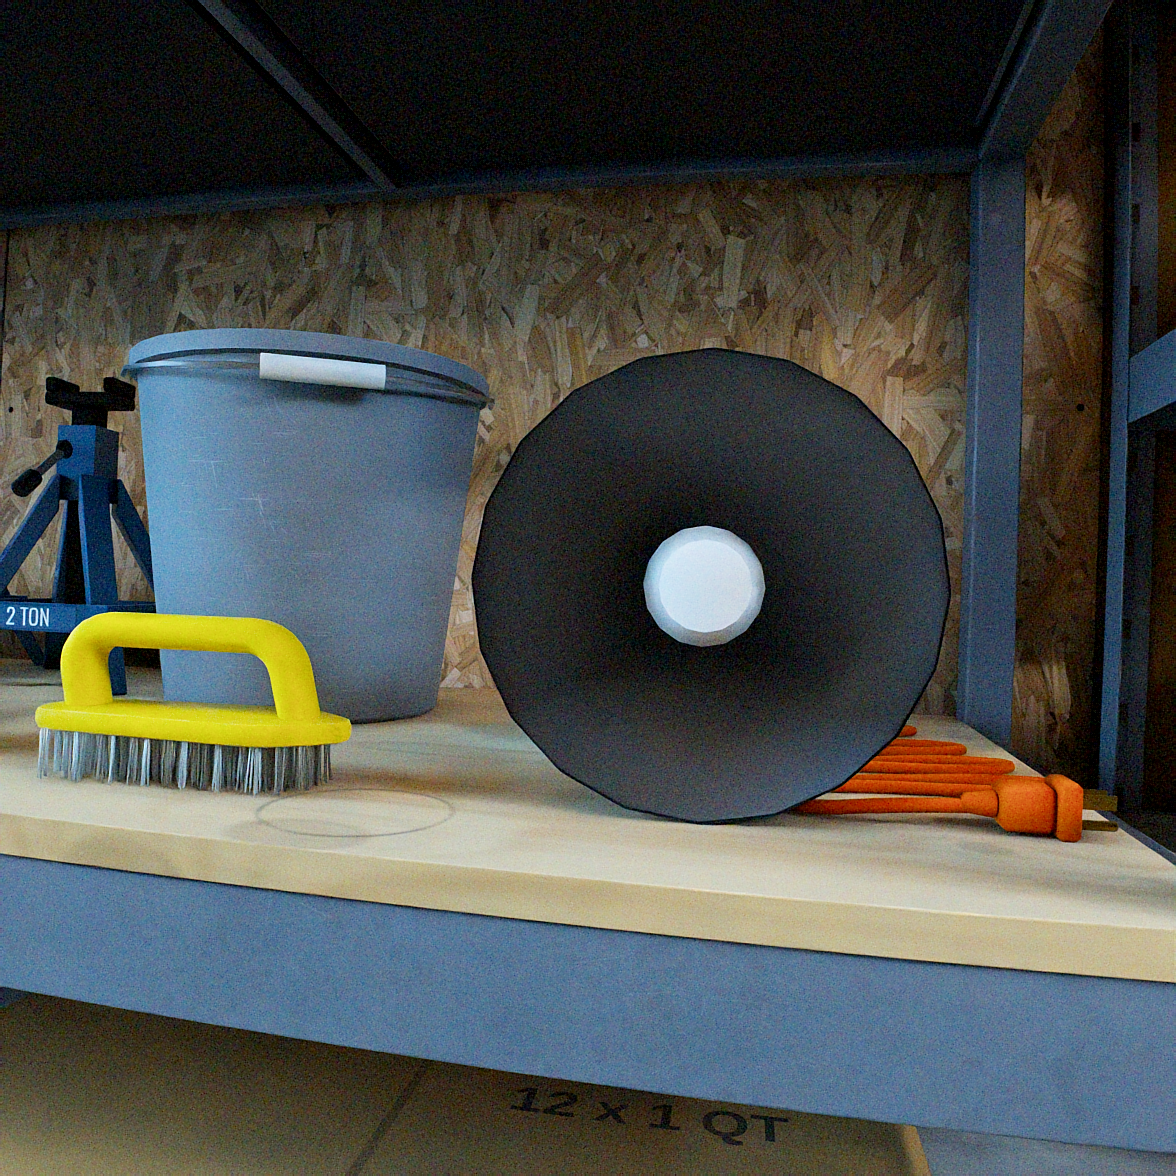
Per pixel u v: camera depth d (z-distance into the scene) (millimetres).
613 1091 532
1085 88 839
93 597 785
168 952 367
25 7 618
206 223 1024
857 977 313
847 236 883
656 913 325
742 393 443
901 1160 470
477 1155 465
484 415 956
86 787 434
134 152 843
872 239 878
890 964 310
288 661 444
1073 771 838
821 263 888
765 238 899
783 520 494
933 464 866
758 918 318
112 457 865
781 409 445
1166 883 340
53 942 378
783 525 495
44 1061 532
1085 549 838
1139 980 295
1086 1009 297
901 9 598
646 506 505
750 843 383
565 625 487
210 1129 475
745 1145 481
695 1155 471
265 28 654
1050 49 619
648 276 922
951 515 862
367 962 349
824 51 651
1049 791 400
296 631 634
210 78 712
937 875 345
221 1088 516
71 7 619
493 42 656
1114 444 805
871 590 461
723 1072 321
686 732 479
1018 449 781
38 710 451
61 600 910
